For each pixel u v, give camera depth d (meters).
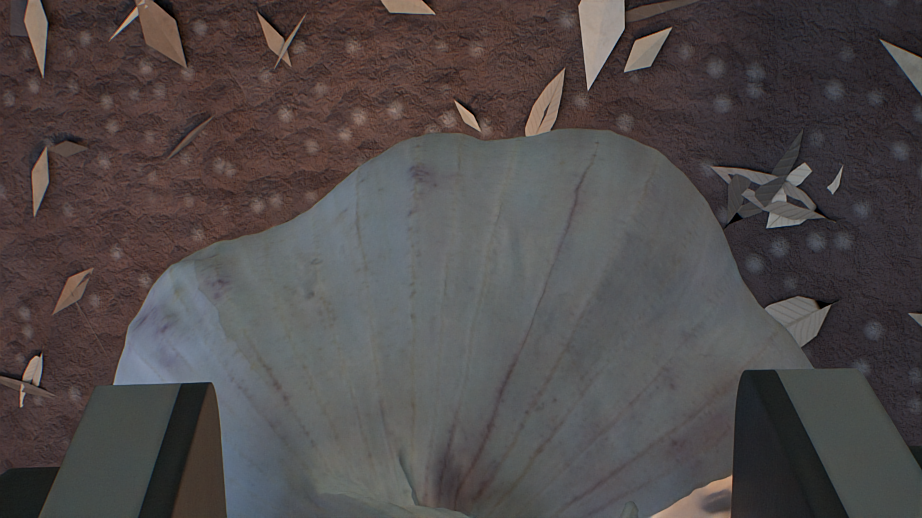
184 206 0.783
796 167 0.666
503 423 0.118
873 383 0.681
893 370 0.676
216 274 0.126
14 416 0.859
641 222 0.126
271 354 0.119
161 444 0.100
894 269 0.663
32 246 0.826
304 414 0.117
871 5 0.637
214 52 0.755
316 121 0.744
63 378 0.839
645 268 0.125
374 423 0.117
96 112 0.790
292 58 0.740
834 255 0.671
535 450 0.118
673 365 0.124
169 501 0.094
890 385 0.678
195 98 0.765
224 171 0.770
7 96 0.810
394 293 0.120
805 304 0.681
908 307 0.666
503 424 0.118
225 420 0.119
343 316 0.121
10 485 0.105
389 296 0.120
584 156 0.130
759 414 0.108
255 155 0.761
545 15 0.690
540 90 0.700
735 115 0.670
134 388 0.108
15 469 0.107
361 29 0.724
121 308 0.812
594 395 0.121
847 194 0.661
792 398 0.108
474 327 0.119
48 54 0.793
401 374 0.118
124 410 0.105
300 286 0.123
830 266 0.673
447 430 0.117
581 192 0.126
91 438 0.101
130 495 0.094
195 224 0.784
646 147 0.135
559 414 0.120
